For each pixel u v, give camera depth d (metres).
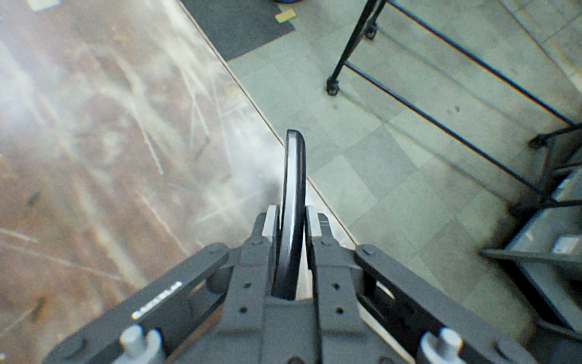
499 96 1.353
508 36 1.490
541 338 1.021
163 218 0.206
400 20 1.354
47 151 0.202
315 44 1.207
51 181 0.197
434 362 0.062
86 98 0.218
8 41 0.218
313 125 1.096
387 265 0.088
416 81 1.269
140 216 0.203
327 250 0.096
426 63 1.312
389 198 1.078
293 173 0.135
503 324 1.034
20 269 0.180
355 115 1.150
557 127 1.378
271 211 0.132
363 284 0.095
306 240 0.127
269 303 0.073
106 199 0.202
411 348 0.077
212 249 0.094
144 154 0.216
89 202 0.199
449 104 1.273
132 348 0.061
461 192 1.155
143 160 0.214
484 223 1.137
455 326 0.064
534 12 1.596
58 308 0.179
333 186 1.043
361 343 0.052
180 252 0.202
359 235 1.012
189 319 0.083
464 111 1.280
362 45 1.261
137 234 0.200
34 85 0.213
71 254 0.188
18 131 0.202
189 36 0.252
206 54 0.251
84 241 0.192
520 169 1.255
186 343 0.188
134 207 0.204
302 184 0.136
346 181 1.060
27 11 0.227
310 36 1.213
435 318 0.067
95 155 0.208
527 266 0.974
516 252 0.948
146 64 0.236
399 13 1.366
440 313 0.068
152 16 0.250
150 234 0.201
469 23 1.453
